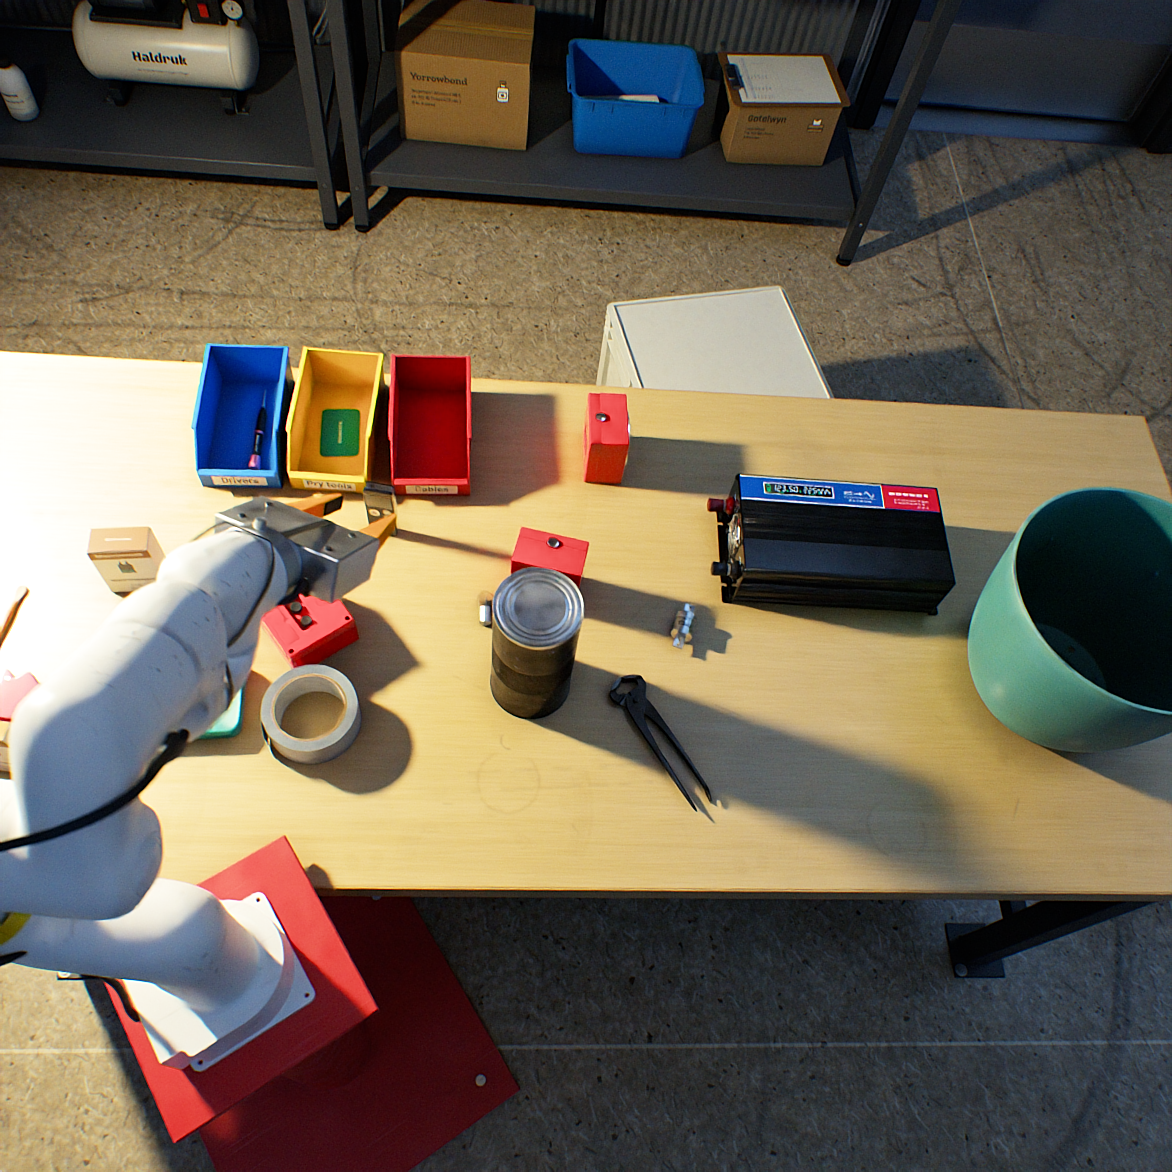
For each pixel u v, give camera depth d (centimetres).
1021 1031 183.6
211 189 269.9
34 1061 165.2
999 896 119.0
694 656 128.9
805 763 123.2
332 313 252.5
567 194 261.5
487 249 269.4
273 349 137.7
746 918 188.6
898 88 315.6
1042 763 126.5
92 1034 168.0
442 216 273.9
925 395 259.5
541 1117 168.7
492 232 272.9
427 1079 168.7
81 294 247.2
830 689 128.6
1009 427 154.1
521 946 182.0
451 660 125.1
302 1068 129.3
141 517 130.7
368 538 90.7
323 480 132.2
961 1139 173.6
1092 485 150.1
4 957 74.6
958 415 154.3
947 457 149.9
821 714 126.7
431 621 127.5
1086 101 320.6
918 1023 182.4
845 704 127.7
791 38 288.0
